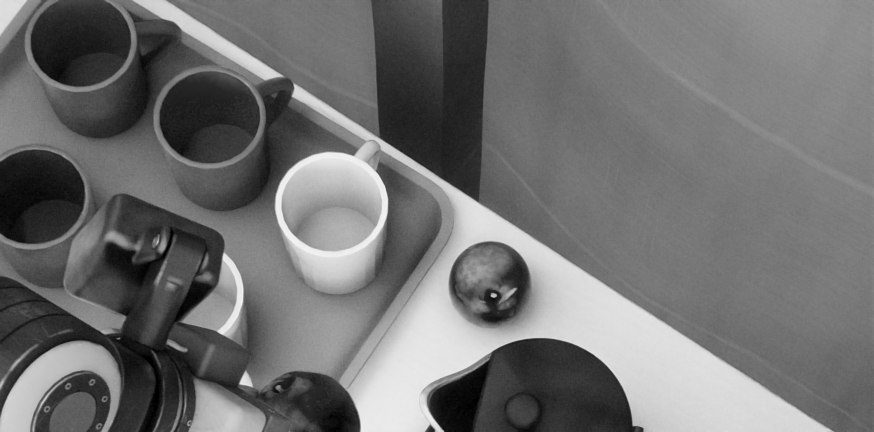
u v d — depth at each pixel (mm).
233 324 1590
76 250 1212
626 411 1459
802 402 2212
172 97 1643
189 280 1164
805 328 2039
